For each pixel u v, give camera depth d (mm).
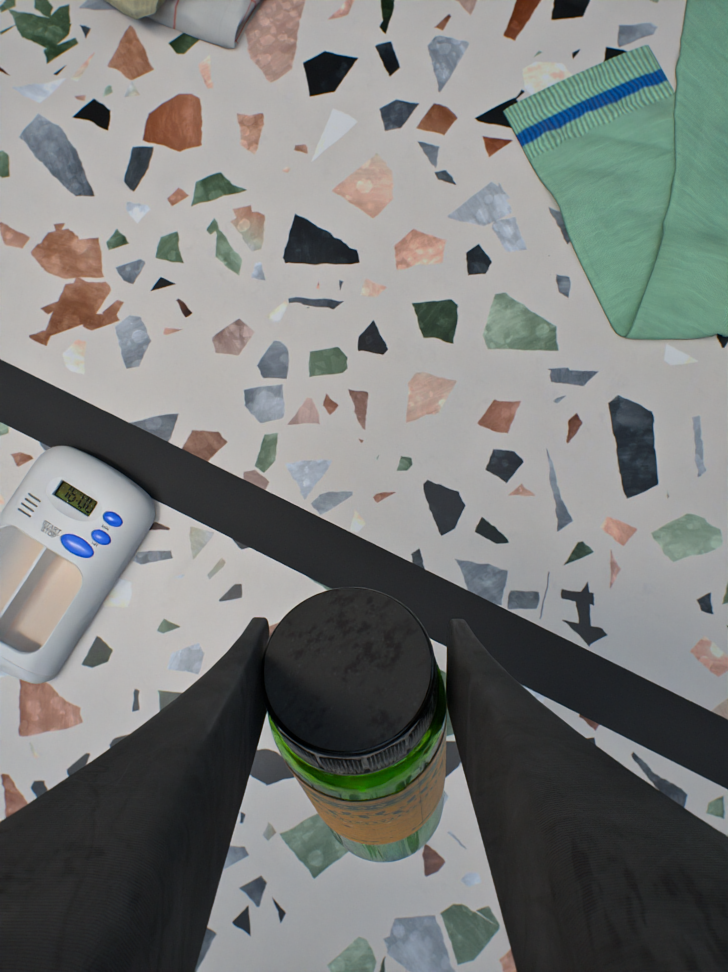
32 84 371
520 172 355
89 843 73
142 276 356
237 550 338
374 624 133
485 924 315
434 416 342
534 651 327
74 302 356
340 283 352
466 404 342
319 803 154
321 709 126
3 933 60
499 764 96
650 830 76
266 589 336
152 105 367
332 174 359
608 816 78
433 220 354
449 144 358
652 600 328
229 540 339
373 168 358
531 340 345
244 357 349
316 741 123
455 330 347
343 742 123
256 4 364
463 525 336
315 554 337
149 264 357
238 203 359
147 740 95
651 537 331
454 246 352
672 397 339
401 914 317
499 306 347
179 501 342
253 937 318
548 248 350
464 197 354
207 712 104
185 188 361
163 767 88
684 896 66
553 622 329
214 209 359
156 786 84
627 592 329
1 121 369
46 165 365
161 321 353
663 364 341
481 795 108
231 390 348
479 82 361
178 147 364
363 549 336
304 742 124
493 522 335
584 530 333
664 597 328
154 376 350
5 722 333
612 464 336
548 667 326
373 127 361
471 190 355
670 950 59
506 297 348
